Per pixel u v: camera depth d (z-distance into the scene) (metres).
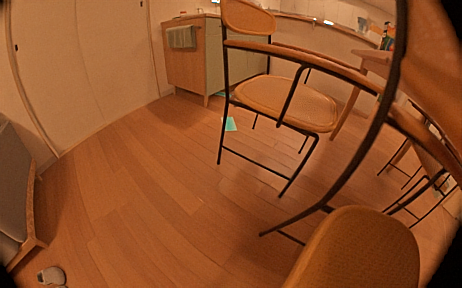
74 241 0.312
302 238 0.452
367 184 0.605
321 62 0.227
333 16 1.901
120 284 0.251
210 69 1.024
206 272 0.367
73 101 0.720
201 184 0.684
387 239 0.093
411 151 0.779
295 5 2.307
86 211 0.462
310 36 1.335
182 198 0.618
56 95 0.570
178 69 1.186
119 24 0.734
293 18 1.327
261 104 0.448
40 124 0.496
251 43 0.306
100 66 0.791
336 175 0.698
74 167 0.655
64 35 0.428
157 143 0.896
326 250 0.128
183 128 1.026
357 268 0.083
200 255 0.421
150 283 0.295
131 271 0.315
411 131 0.061
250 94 0.509
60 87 0.580
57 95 0.578
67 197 0.479
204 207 0.590
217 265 0.391
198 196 0.632
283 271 0.352
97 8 0.510
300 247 0.422
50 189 0.464
